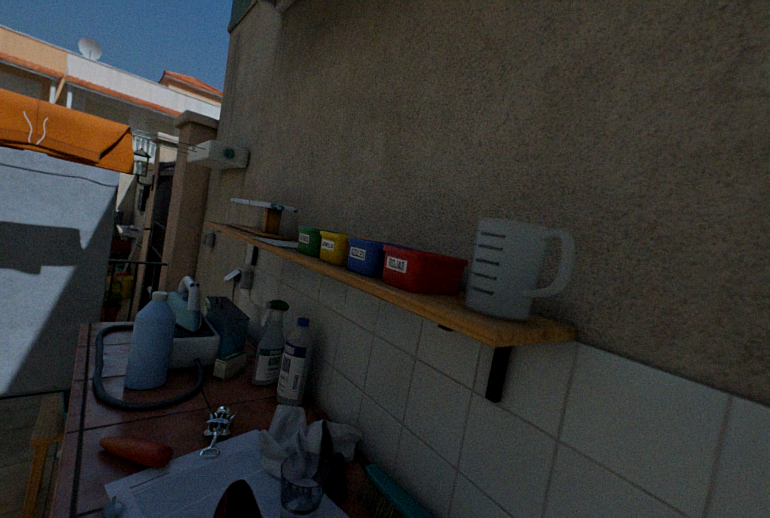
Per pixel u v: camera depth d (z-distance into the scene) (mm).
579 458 503
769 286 391
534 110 615
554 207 570
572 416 514
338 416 963
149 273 3380
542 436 543
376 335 872
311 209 1227
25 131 1378
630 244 486
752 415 387
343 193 1074
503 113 662
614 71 526
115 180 1886
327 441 823
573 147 557
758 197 404
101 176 1853
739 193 415
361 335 919
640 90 498
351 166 1053
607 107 527
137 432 808
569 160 560
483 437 619
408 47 899
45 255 1780
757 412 385
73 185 1791
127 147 1581
